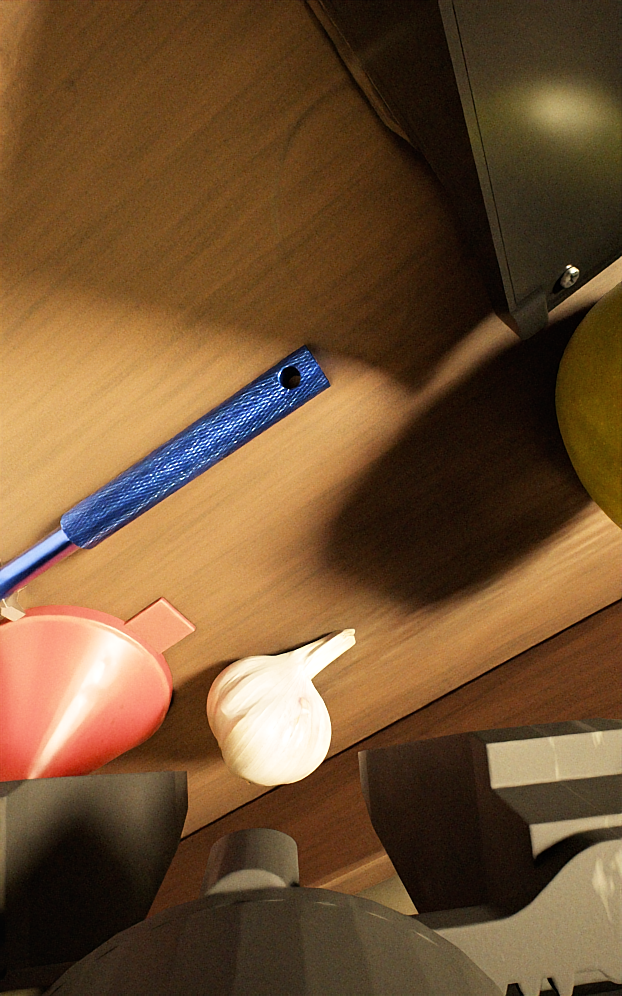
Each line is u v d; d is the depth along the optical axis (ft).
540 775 0.228
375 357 0.567
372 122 0.468
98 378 0.556
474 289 0.541
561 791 0.217
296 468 0.621
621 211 0.425
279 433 0.599
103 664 0.667
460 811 0.261
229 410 0.532
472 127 0.315
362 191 0.493
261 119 0.462
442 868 0.285
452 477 0.642
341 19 0.371
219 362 0.557
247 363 0.560
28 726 0.605
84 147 0.462
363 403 0.590
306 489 0.635
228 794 0.898
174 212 0.490
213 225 0.497
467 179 0.360
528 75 0.307
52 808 0.245
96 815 0.283
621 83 0.336
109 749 0.674
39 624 0.665
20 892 0.217
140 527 0.644
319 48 0.442
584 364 0.439
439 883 0.290
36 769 0.589
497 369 0.583
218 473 0.617
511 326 0.481
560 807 0.203
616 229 0.439
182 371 0.559
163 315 0.531
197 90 0.449
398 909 0.682
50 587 0.675
